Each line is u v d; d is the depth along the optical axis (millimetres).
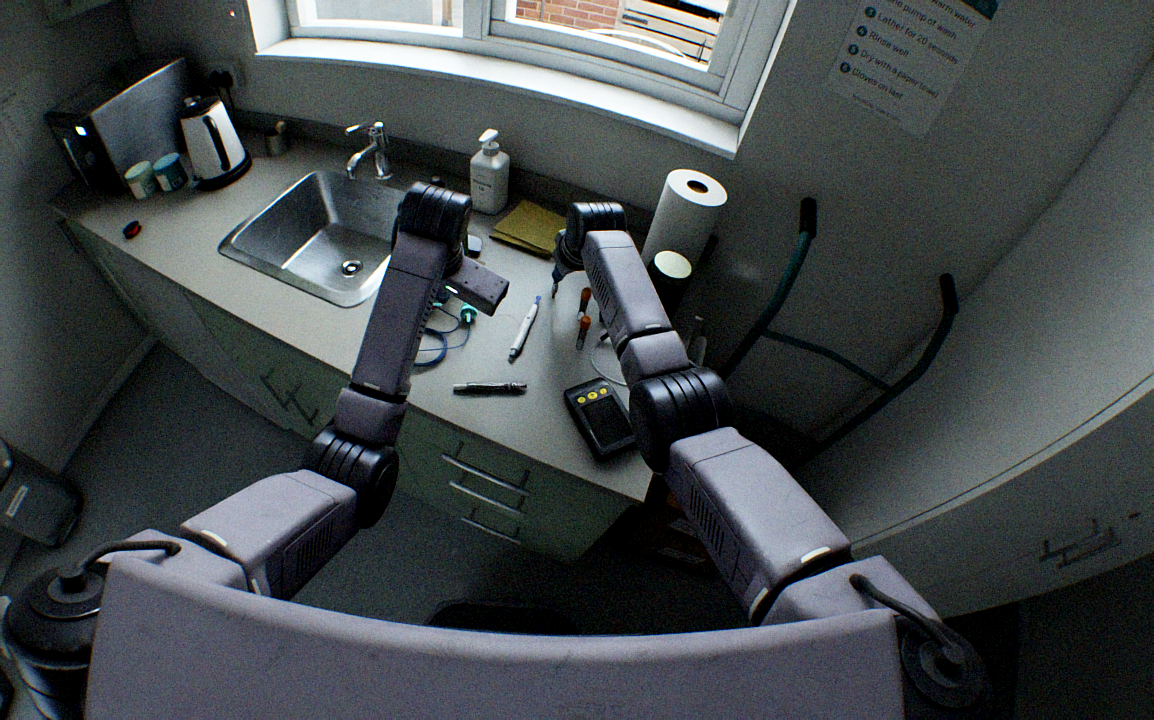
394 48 886
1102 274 374
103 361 1310
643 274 536
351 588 1234
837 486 1045
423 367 709
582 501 780
